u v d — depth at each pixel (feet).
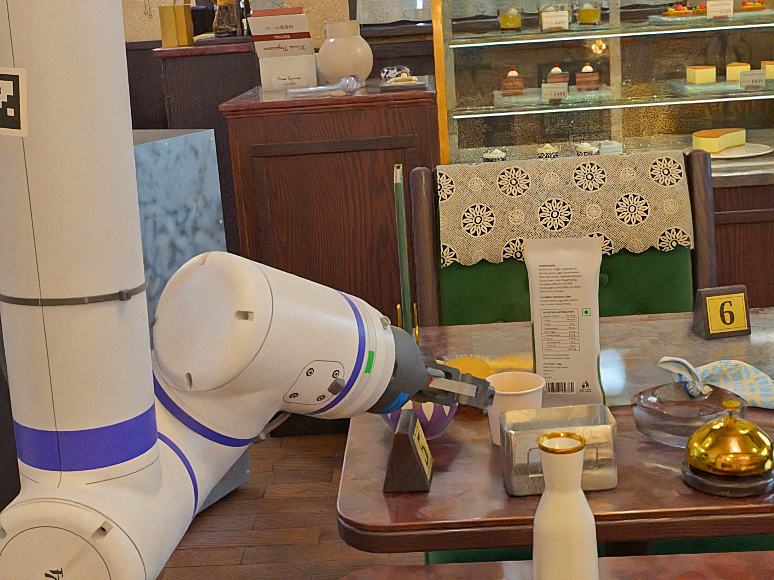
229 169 13.707
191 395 2.531
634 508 3.080
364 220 8.834
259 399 2.559
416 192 5.802
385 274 8.940
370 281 8.960
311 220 8.850
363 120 8.633
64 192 2.034
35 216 2.039
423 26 12.903
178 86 13.471
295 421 9.397
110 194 2.086
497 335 4.701
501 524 3.086
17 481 6.753
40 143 2.004
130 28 24.669
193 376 2.468
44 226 2.043
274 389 2.561
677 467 3.321
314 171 8.749
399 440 3.240
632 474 3.295
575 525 2.553
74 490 2.153
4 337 2.171
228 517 7.994
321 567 7.188
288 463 8.870
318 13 13.101
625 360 4.275
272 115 8.642
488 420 3.791
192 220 7.663
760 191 8.658
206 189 7.773
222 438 2.587
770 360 4.161
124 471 2.210
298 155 8.721
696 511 3.060
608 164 5.777
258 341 2.440
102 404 2.153
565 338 3.674
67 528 2.107
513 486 3.186
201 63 13.391
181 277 2.564
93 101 2.027
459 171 5.807
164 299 2.582
